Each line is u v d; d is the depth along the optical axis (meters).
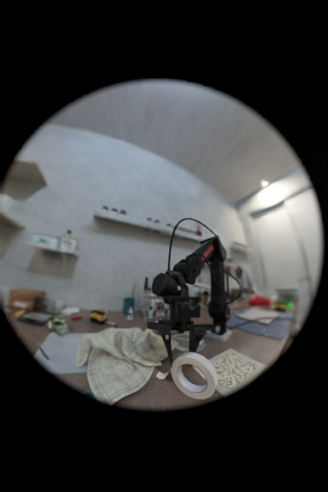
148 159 1.255
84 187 0.796
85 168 0.840
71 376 0.135
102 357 0.215
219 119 0.800
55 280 0.556
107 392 0.117
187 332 0.418
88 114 0.771
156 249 0.942
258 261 1.548
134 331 0.328
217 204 1.702
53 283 0.545
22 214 0.528
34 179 0.569
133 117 0.871
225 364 0.199
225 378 0.153
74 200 0.735
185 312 0.177
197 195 1.481
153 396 0.127
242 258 1.626
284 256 1.211
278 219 1.343
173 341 0.340
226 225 1.639
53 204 0.653
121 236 0.836
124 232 0.856
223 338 0.316
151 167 1.228
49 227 0.610
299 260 1.003
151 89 0.601
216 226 1.478
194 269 0.306
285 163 1.008
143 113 0.832
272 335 0.271
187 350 0.288
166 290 0.244
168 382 0.164
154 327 0.228
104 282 0.693
